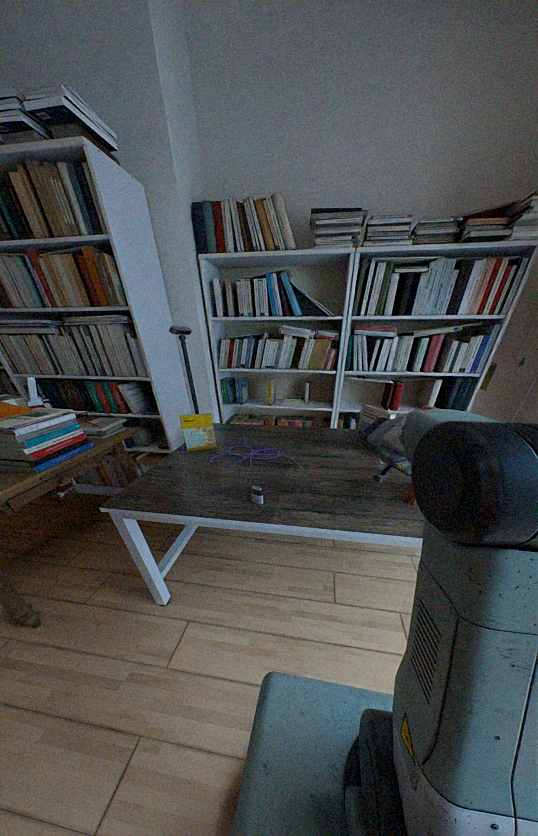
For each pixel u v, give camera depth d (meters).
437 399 1.555
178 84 0.995
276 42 0.996
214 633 0.921
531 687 0.142
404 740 0.190
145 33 0.850
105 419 1.219
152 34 0.849
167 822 0.562
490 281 1.114
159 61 0.885
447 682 0.158
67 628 0.935
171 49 0.939
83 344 1.171
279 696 0.350
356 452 1.051
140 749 0.661
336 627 0.941
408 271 1.135
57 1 0.841
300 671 0.817
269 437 1.206
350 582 1.114
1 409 0.844
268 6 0.956
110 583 1.106
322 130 1.100
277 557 1.240
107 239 0.933
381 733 0.236
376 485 0.816
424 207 1.181
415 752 0.176
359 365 1.382
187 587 1.090
